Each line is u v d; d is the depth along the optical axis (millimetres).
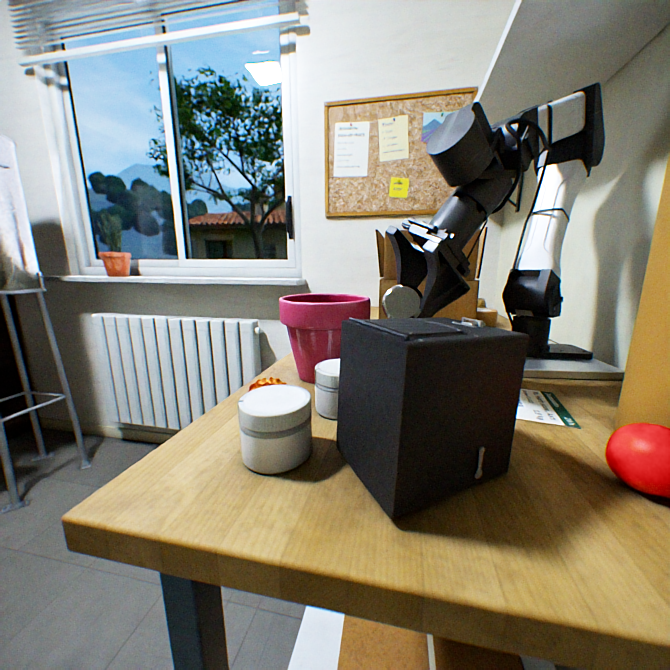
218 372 1487
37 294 1377
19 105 1532
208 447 285
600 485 238
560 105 432
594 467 260
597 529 198
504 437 239
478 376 210
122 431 1825
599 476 249
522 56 519
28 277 1307
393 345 188
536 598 156
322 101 1252
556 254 509
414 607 162
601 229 588
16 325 1802
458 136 310
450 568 171
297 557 177
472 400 212
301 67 1242
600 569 171
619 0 410
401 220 1285
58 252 1667
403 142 1215
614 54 513
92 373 1795
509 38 479
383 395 200
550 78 578
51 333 1429
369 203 1288
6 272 1228
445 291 388
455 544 186
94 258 1720
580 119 466
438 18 1119
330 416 337
